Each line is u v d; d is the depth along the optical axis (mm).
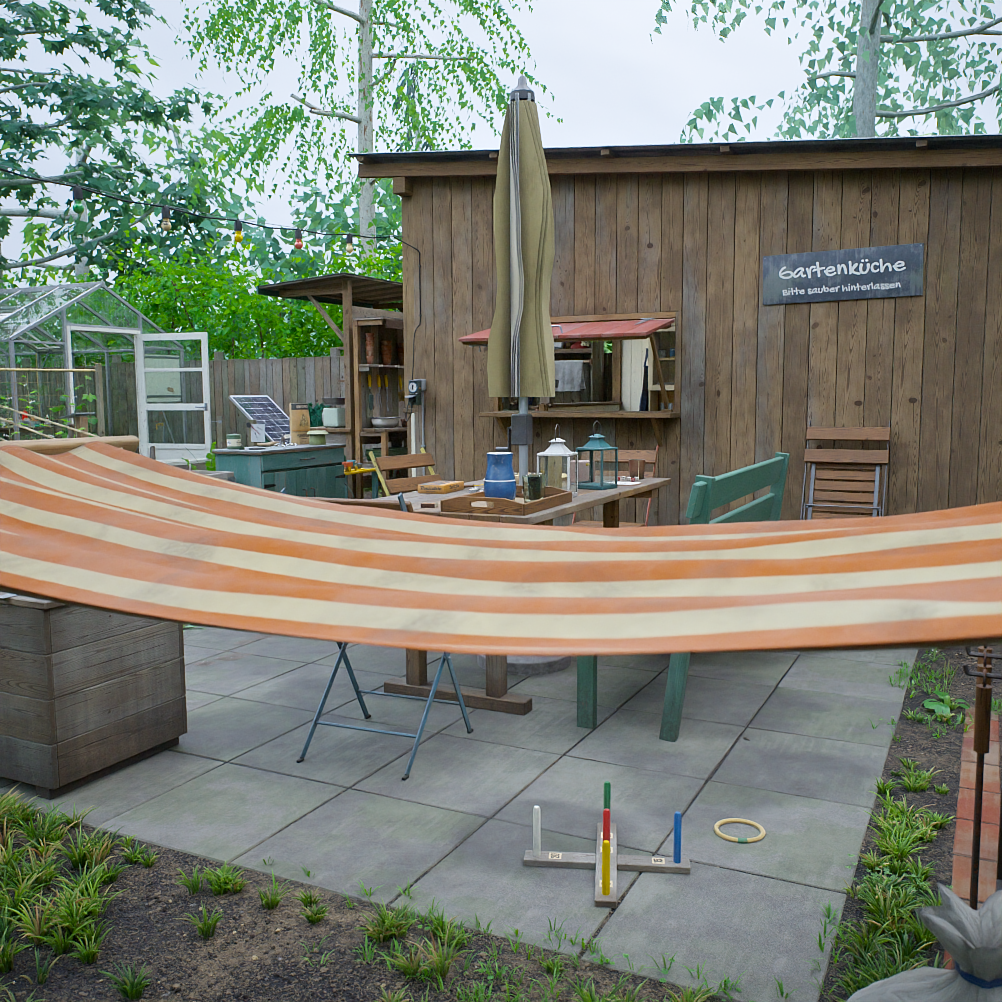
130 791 2846
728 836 2513
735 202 5351
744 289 5365
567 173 5649
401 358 9076
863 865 2384
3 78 19099
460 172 5945
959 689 3776
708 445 5542
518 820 2639
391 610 963
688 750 3145
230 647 4455
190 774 2970
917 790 2813
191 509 1601
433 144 15954
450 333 6209
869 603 752
